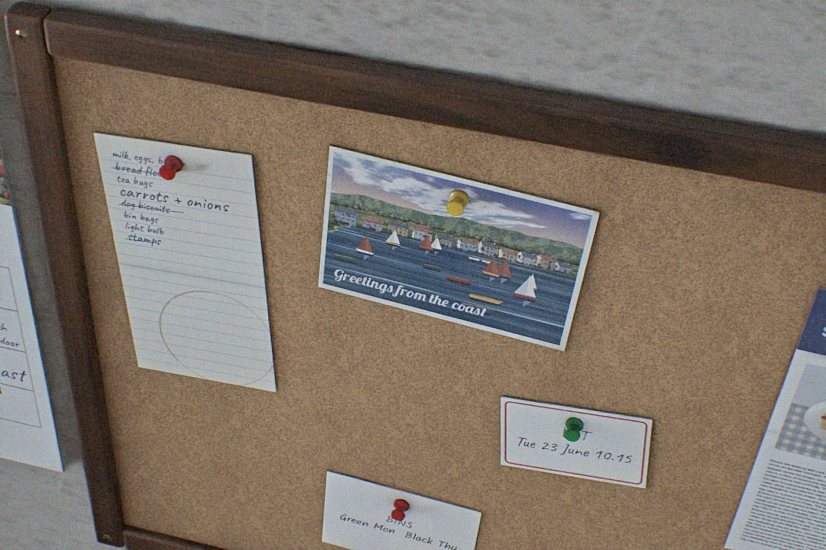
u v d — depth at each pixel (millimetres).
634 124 600
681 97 604
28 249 784
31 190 753
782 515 734
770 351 667
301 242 707
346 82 627
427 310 711
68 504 936
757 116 599
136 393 822
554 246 661
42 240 776
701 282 652
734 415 700
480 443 766
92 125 696
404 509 813
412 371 745
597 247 656
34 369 835
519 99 611
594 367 706
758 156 592
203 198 704
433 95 618
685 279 653
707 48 585
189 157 689
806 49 573
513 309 694
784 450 703
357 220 685
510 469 773
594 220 644
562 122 608
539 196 645
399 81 620
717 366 682
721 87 595
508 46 612
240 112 664
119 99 680
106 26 650
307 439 805
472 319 706
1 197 748
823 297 636
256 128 668
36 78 677
